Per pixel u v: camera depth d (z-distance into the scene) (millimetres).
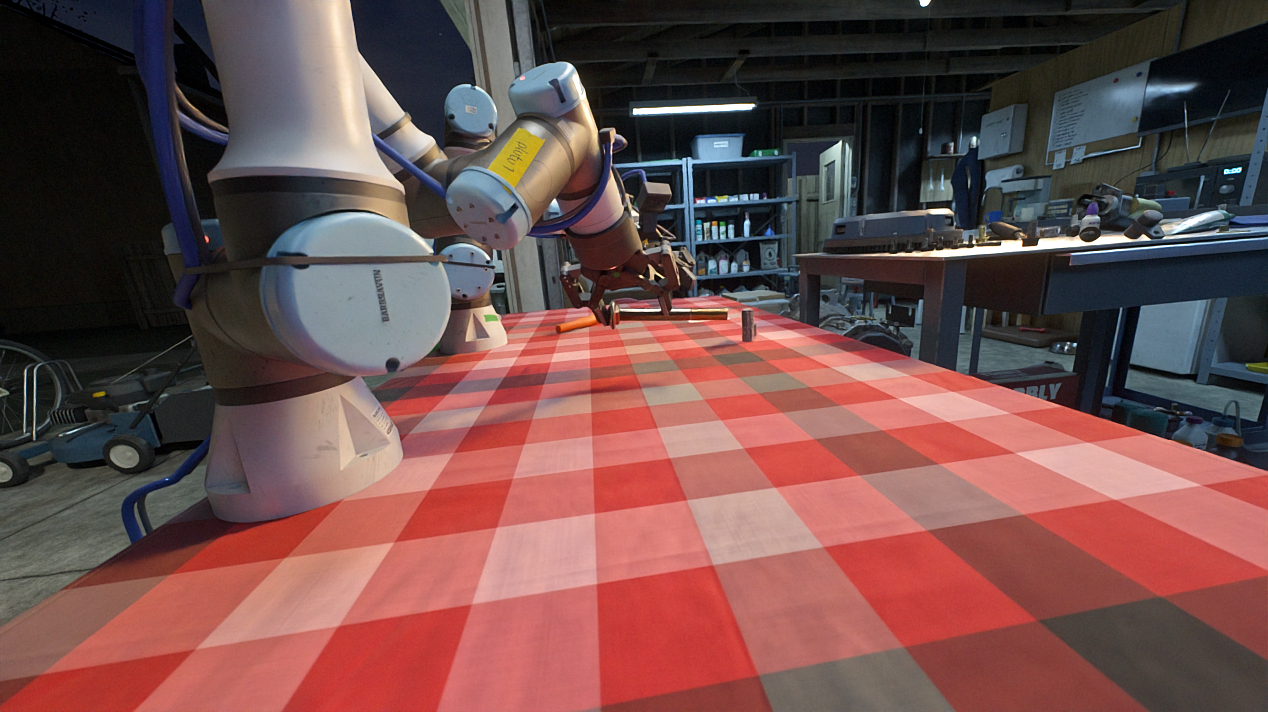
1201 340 2281
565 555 246
